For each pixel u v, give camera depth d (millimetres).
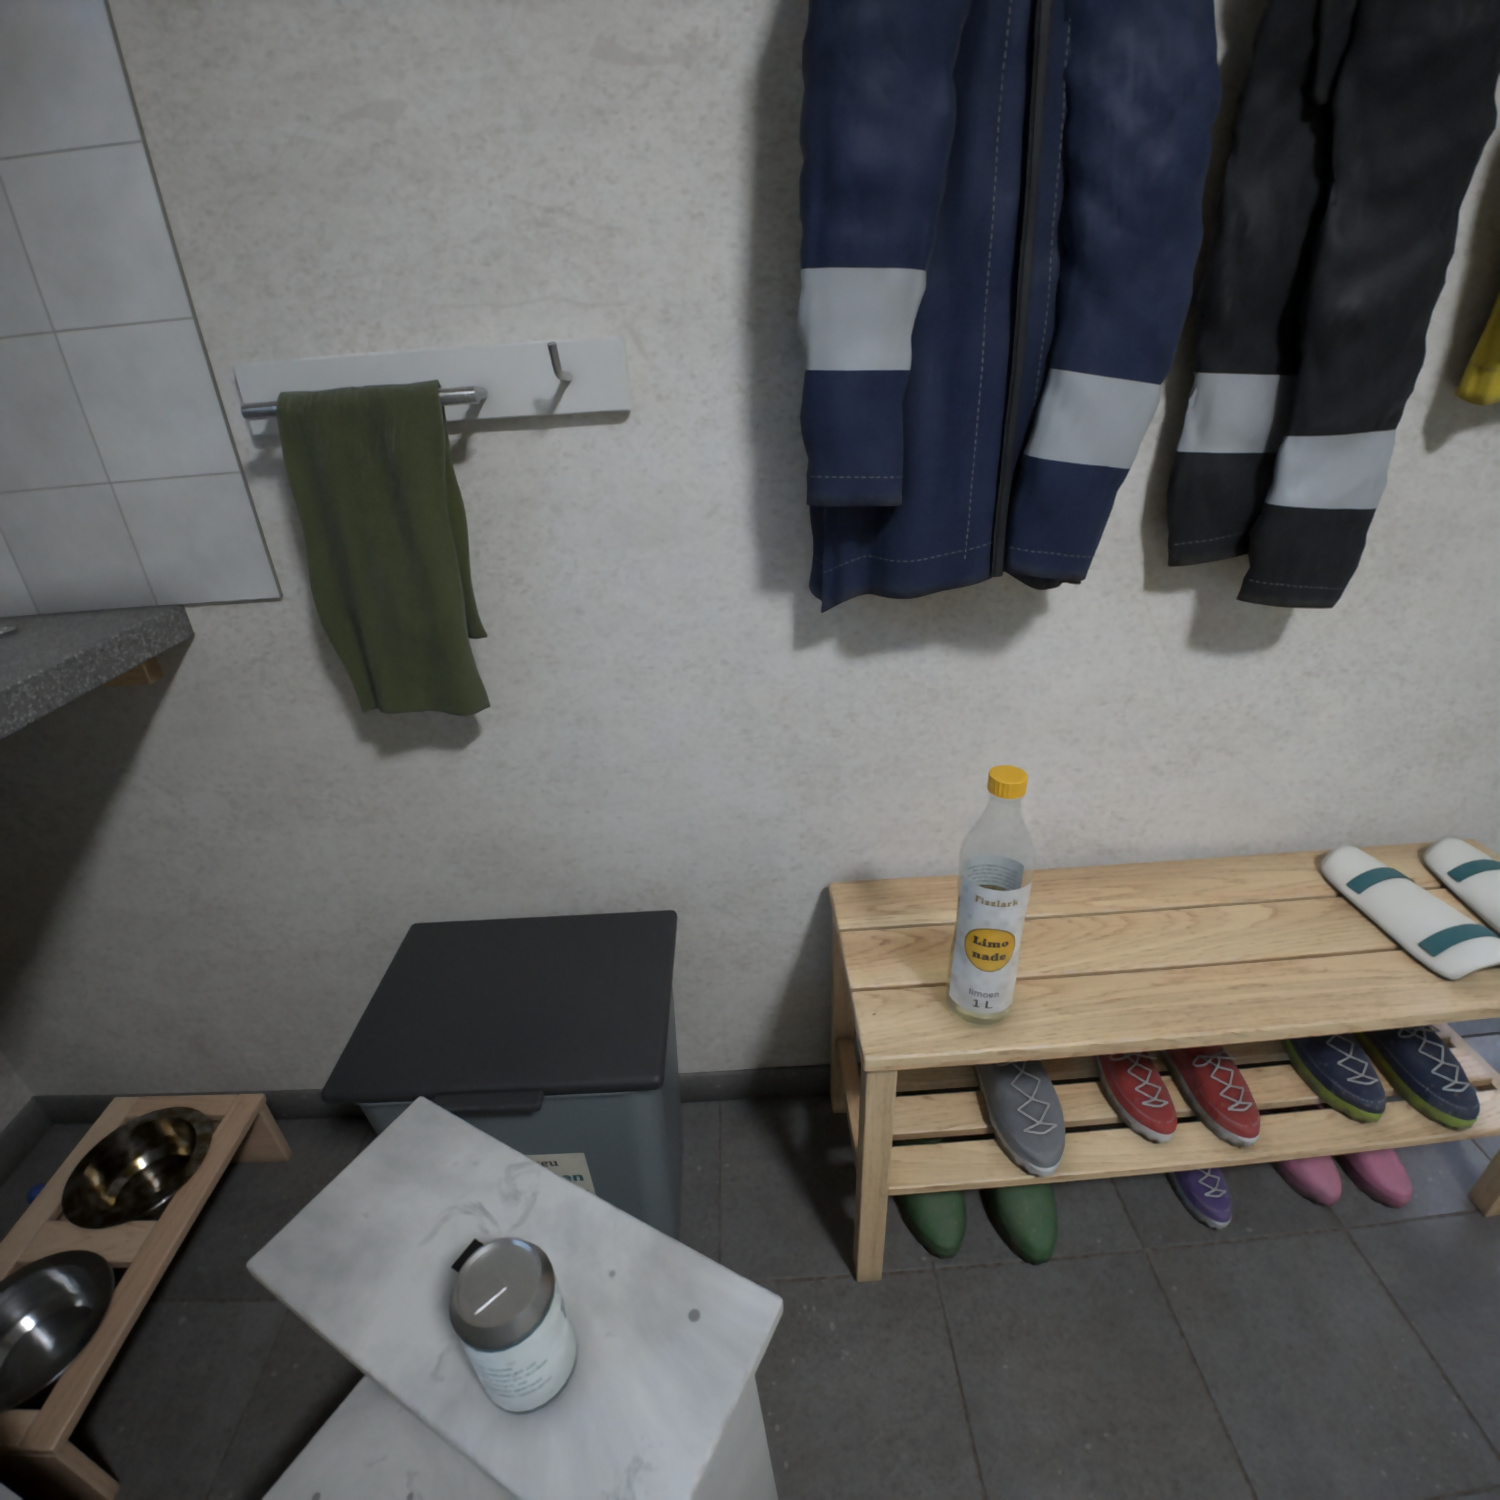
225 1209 1114
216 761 946
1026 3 542
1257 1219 1037
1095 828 1043
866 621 892
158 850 1005
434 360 733
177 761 944
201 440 765
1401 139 617
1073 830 1043
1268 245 671
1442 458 824
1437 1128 934
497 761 961
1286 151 651
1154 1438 823
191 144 654
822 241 613
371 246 700
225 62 628
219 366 741
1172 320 639
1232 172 658
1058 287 643
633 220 700
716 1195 1118
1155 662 930
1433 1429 802
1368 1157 1055
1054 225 623
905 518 738
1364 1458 786
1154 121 569
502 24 626
